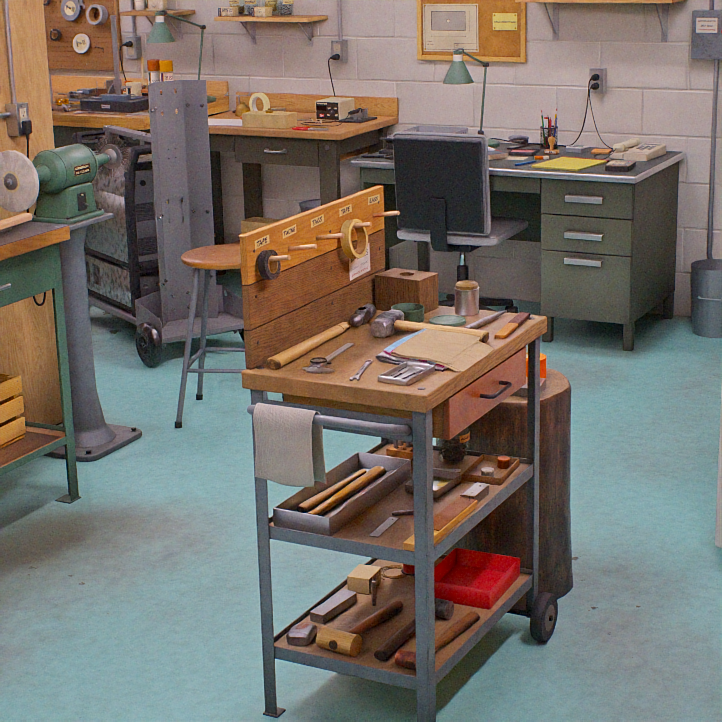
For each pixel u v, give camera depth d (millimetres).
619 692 3777
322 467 3371
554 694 3775
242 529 4822
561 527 4255
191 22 7724
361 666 3552
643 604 4243
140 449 5557
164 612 4267
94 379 5554
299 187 7878
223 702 3777
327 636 3630
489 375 3574
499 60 7188
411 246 7672
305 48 7659
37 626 4203
